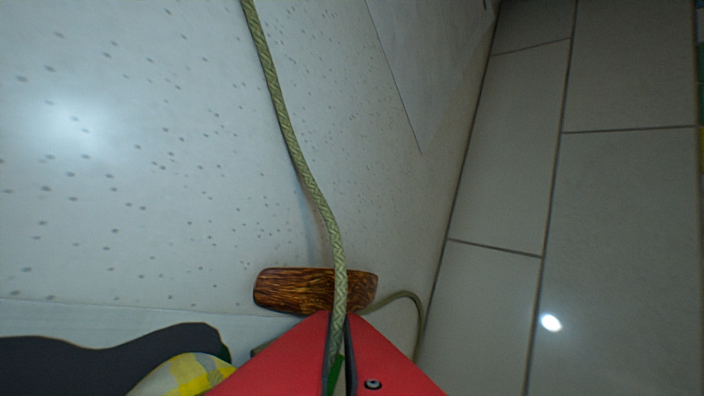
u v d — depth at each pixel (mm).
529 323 240
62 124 69
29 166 65
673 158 229
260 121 113
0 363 64
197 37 92
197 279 99
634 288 211
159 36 83
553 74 323
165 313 91
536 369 224
